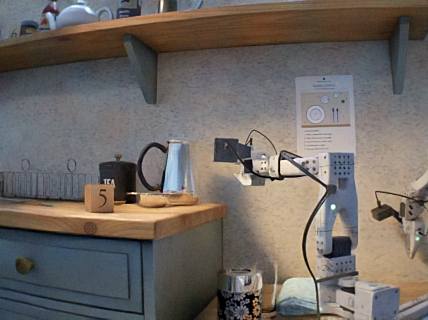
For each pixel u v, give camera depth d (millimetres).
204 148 1138
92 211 709
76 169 1212
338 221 1045
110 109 1210
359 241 1027
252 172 715
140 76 1093
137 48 1055
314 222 1057
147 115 1183
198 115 1152
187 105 1161
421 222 916
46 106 1261
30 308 669
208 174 1127
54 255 665
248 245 1084
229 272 710
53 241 671
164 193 944
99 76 1230
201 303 864
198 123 1149
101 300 642
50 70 1273
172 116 1167
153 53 1161
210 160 1131
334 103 1077
